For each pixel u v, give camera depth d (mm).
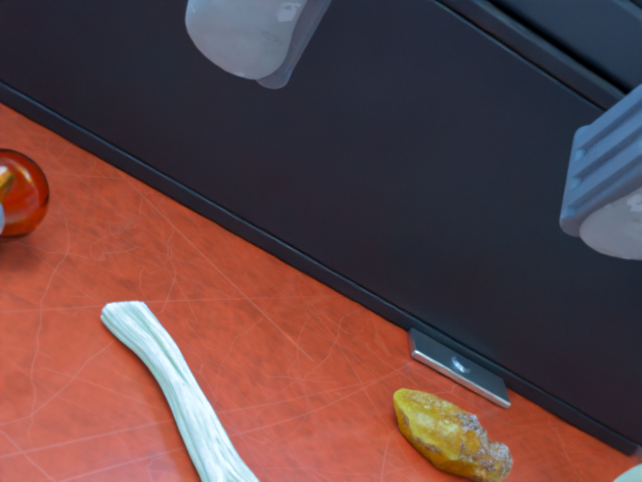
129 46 290
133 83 295
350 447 251
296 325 290
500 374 340
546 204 312
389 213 313
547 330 332
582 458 332
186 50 290
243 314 277
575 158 119
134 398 216
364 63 292
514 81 294
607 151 112
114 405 210
